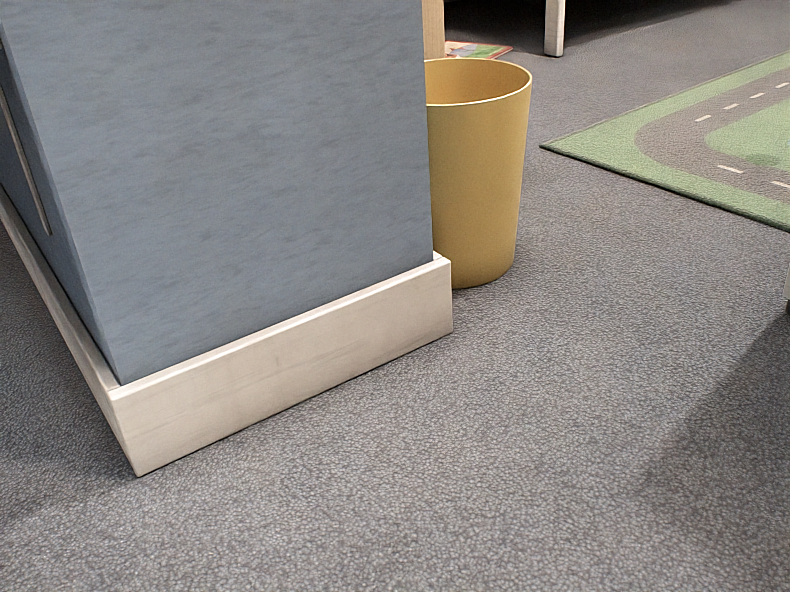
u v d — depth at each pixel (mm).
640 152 1250
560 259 976
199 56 573
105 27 527
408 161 730
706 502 619
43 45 509
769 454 659
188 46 565
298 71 625
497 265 929
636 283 914
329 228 709
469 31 2089
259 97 614
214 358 679
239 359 694
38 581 595
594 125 1374
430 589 565
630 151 1257
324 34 624
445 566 582
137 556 610
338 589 571
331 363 762
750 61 1674
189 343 673
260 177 645
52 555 616
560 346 815
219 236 646
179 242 627
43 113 527
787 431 682
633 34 1944
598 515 615
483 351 816
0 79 616
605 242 1007
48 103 526
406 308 791
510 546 594
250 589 576
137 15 535
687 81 1579
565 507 624
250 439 721
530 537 600
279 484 668
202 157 608
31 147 598
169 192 604
